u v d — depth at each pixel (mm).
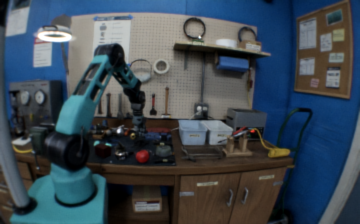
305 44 1122
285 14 1227
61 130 414
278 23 1239
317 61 1017
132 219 1111
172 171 732
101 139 990
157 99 1237
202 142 1011
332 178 842
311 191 1017
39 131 603
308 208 1005
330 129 917
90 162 698
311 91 1098
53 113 1023
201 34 1172
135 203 1154
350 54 707
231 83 1278
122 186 1386
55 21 703
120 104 1171
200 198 797
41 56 1062
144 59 1164
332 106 904
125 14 1073
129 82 708
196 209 811
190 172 744
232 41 1024
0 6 211
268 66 1312
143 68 1177
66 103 445
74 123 420
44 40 1037
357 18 602
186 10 1143
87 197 440
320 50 972
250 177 808
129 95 782
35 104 971
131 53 1143
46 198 400
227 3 1161
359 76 669
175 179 776
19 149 676
